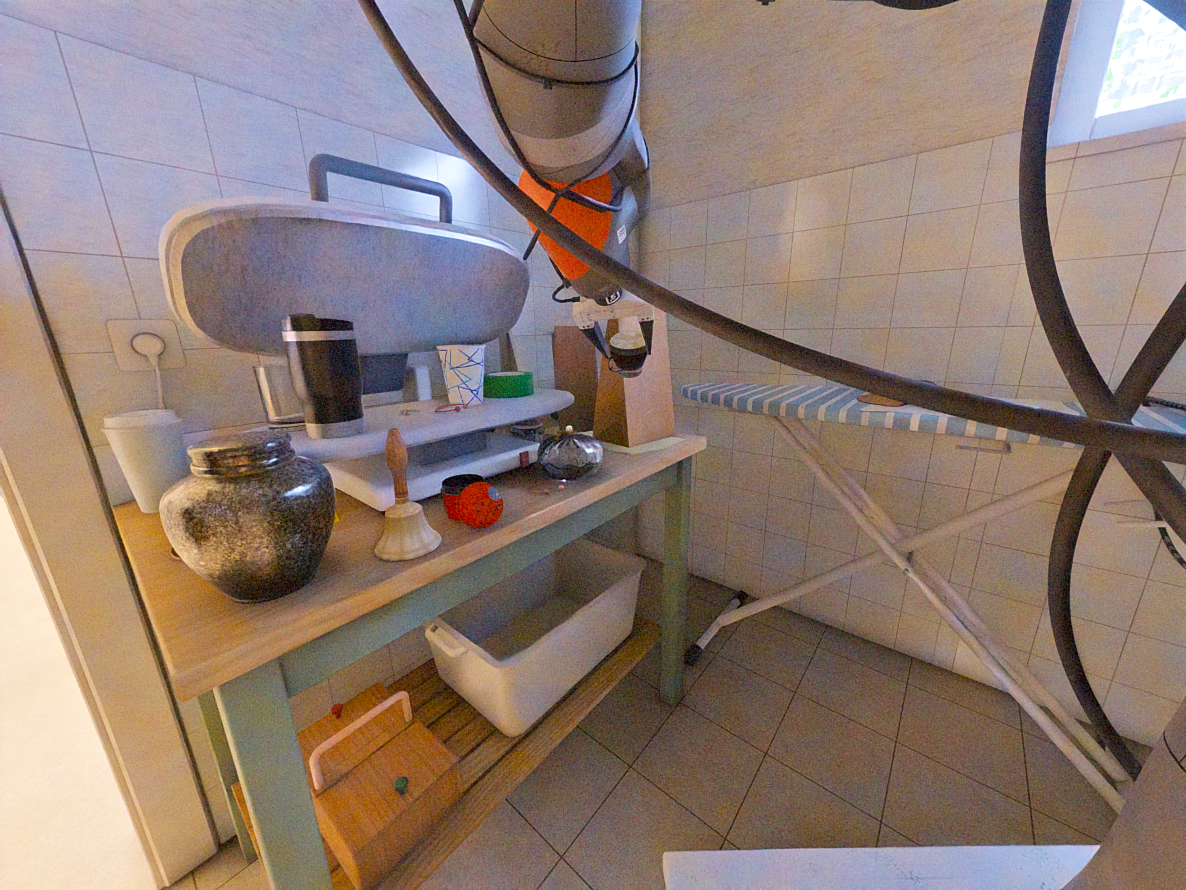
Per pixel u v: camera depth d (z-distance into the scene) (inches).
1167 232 37.71
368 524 25.68
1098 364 41.68
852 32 48.12
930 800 40.36
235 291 24.73
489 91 13.74
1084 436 3.54
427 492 27.84
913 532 54.10
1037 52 5.26
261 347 27.48
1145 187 37.94
